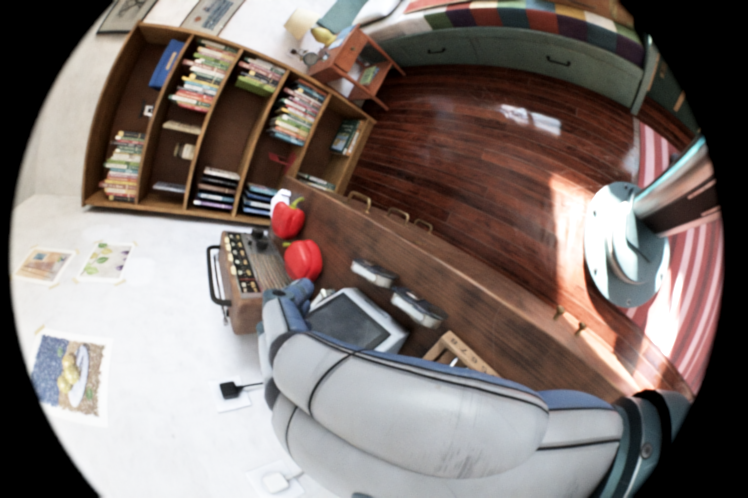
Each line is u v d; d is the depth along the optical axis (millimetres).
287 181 563
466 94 898
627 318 341
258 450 238
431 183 1077
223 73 600
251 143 950
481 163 880
